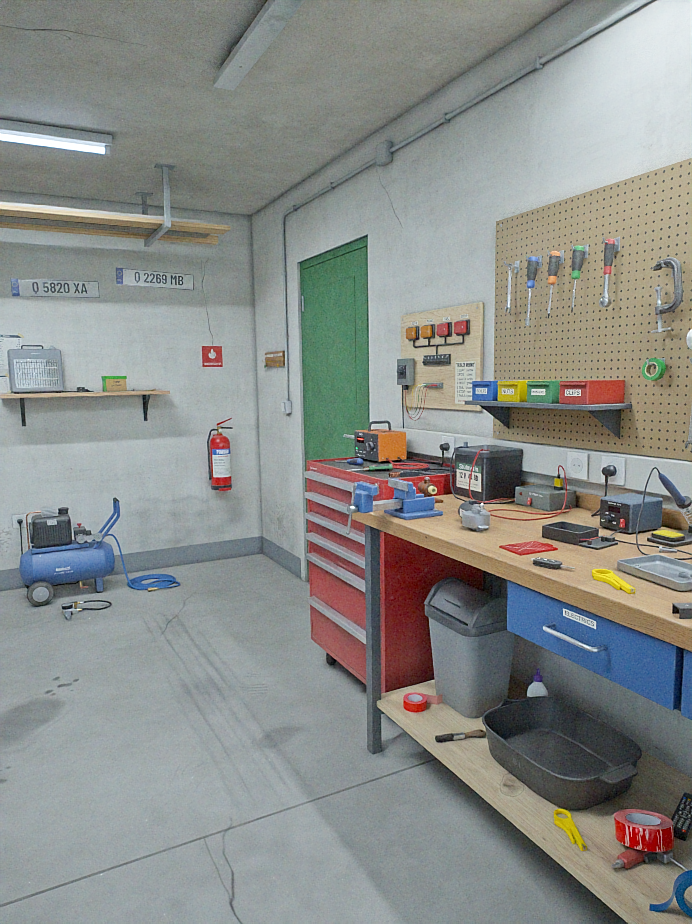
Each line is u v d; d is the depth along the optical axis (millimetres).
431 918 1638
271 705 2716
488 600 2146
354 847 1890
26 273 4114
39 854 1882
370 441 2920
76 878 1789
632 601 1280
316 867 1815
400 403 3141
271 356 4534
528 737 2075
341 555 2645
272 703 2732
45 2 2025
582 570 1485
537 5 2085
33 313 4158
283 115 2927
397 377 3048
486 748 2025
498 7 2093
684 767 1919
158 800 2115
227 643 3359
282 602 3958
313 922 1632
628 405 1945
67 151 3342
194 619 3701
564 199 2124
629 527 1798
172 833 1960
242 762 2316
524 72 2245
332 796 2121
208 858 1856
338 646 2817
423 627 2528
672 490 1682
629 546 1683
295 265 4104
